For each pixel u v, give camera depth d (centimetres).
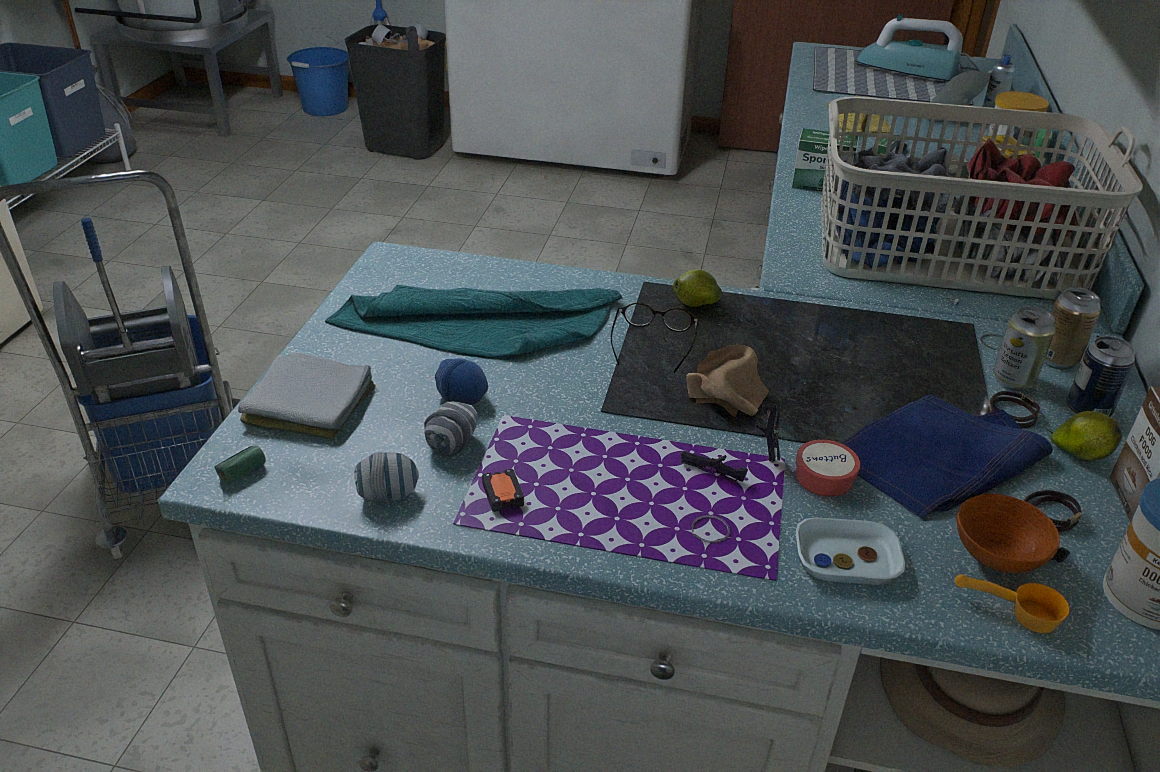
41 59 396.0
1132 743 137.9
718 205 409.9
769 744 133.2
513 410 147.4
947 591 119.9
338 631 138.8
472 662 136.1
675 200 412.9
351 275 179.0
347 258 367.4
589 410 147.8
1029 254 178.7
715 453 139.9
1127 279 164.8
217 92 446.3
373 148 445.2
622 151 422.0
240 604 141.6
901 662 145.5
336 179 423.4
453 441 135.6
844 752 137.1
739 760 135.9
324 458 137.7
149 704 209.2
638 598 120.5
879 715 142.0
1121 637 114.6
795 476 136.5
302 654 144.6
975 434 143.6
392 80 421.0
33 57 396.3
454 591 128.2
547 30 399.1
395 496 129.4
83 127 392.6
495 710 141.4
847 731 139.8
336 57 487.3
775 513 130.2
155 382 229.6
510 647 132.3
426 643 136.6
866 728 140.3
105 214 392.7
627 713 136.1
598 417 146.5
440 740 149.4
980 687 135.3
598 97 410.5
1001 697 134.4
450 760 152.1
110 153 426.3
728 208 407.7
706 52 453.1
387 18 470.4
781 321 168.5
